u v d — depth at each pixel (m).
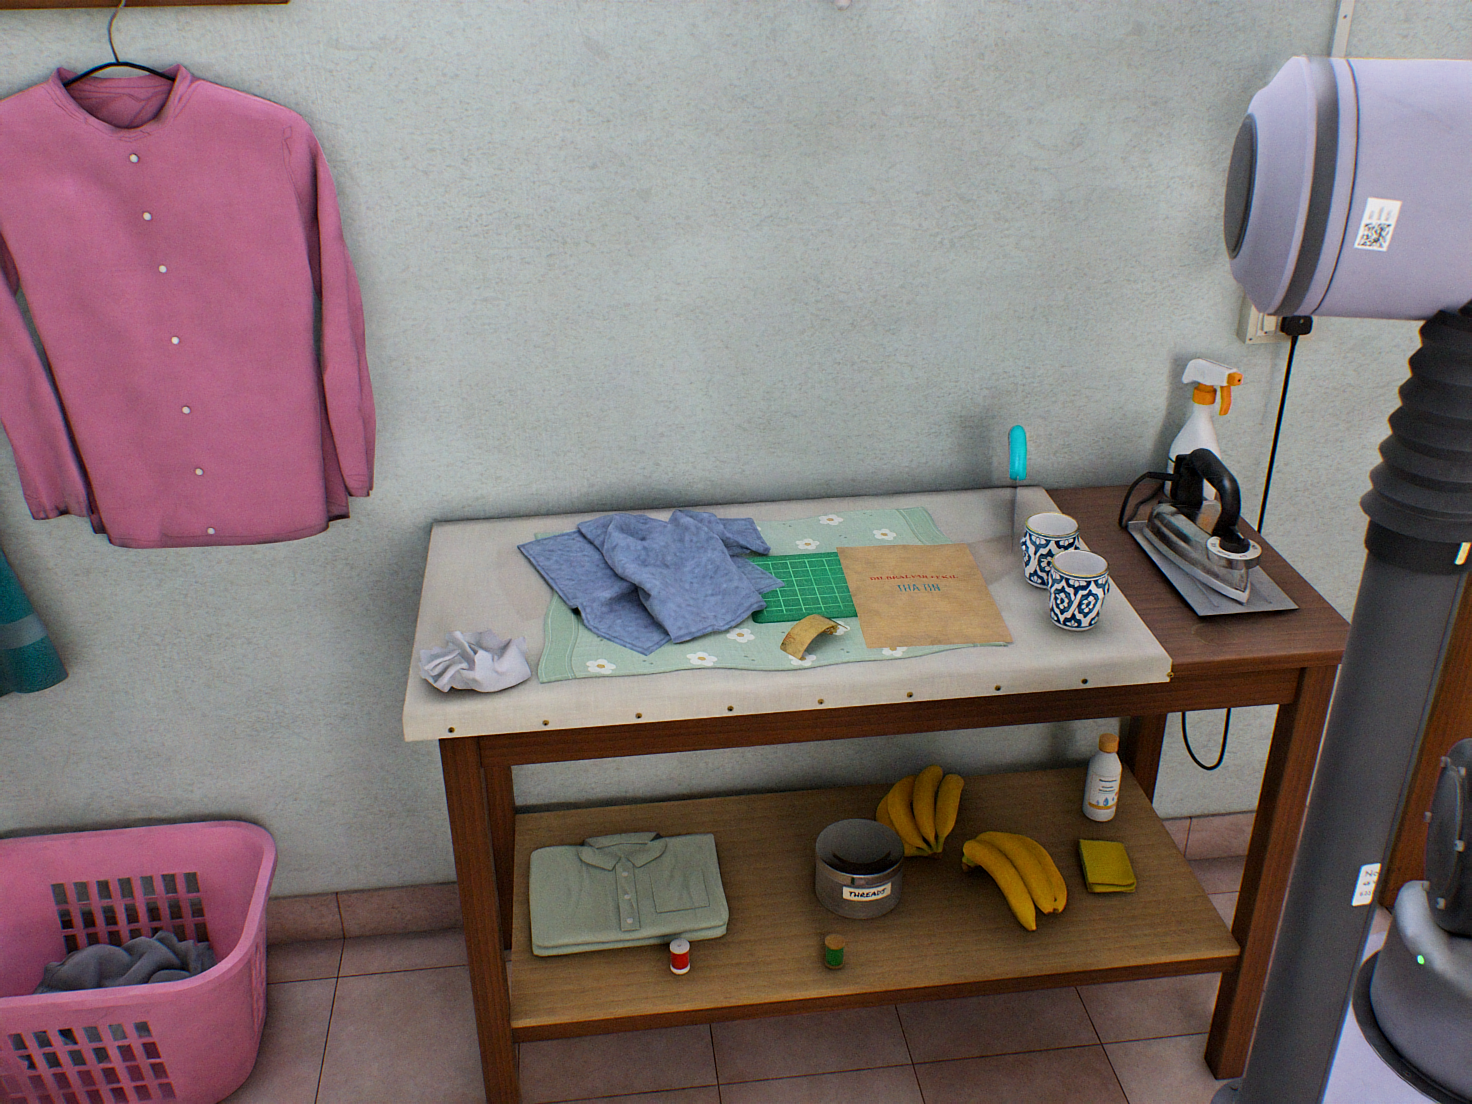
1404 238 0.666
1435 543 0.735
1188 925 2.038
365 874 2.350
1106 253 1.996
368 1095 2.099
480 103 1.793
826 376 2.031
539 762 1.696
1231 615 1.807
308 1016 2.239
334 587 2.091
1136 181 1.952
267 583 2.074
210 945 2.268
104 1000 1.882
